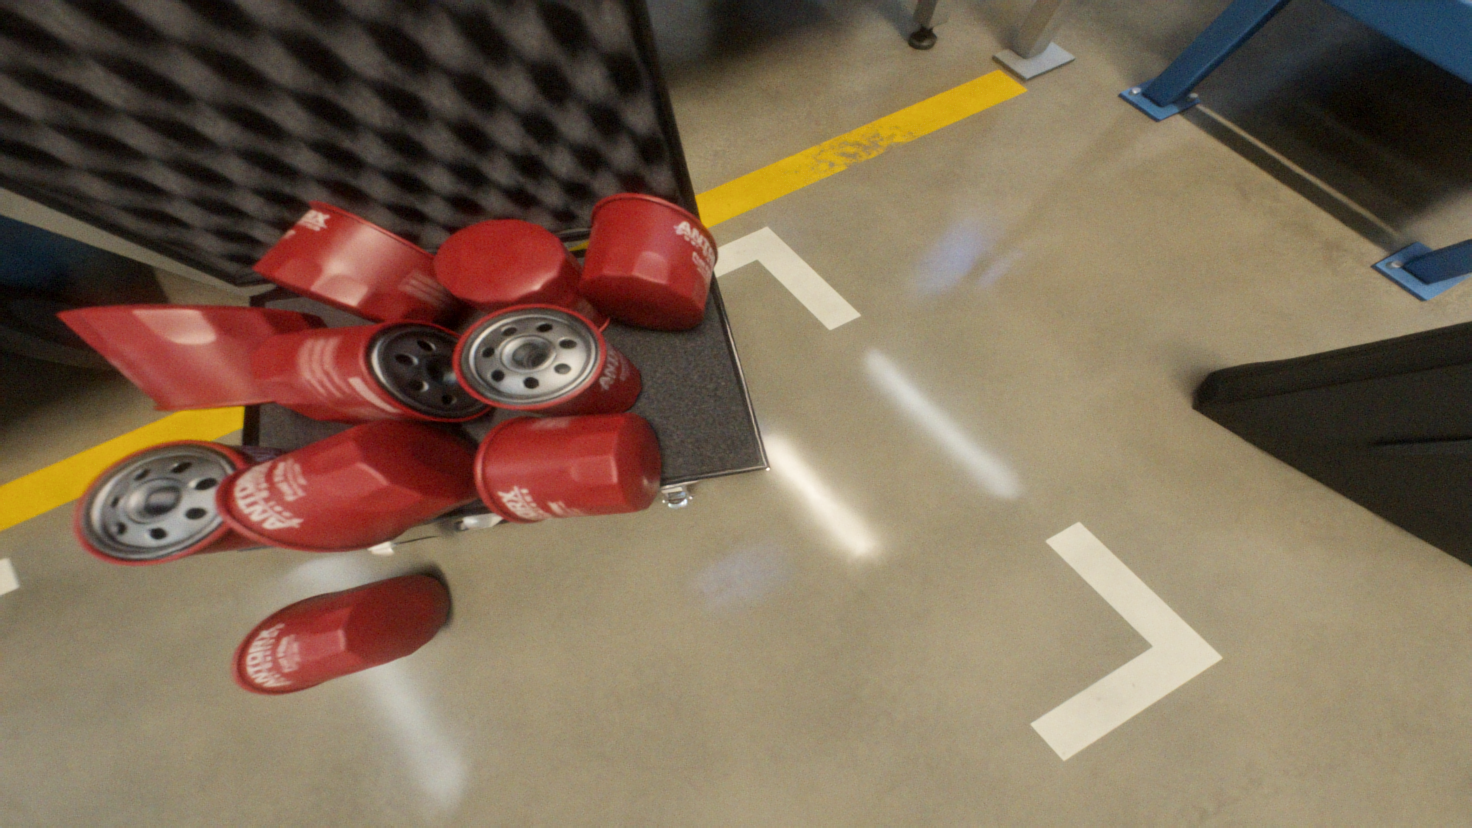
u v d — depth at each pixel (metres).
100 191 0.232
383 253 0.232
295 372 0.199
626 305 0.248
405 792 0.315
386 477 0.193
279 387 0.204
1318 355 0.311
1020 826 0.305
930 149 0.467
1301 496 0.364
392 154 0.240
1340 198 0.444
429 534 0.364
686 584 0.351
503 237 0.230
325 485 0.185
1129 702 0.324
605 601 0.348
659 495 0.371
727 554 0.357
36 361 0.412
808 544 0.358
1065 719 0.322
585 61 0.212
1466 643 0.333
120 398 0.400
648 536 0.361
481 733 0.324
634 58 0.210
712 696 0.329
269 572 0.357
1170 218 0.440
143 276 0.436
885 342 0.407
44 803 0.315
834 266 0.429
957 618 0.342
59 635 0.346
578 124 0.238
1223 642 0.335
